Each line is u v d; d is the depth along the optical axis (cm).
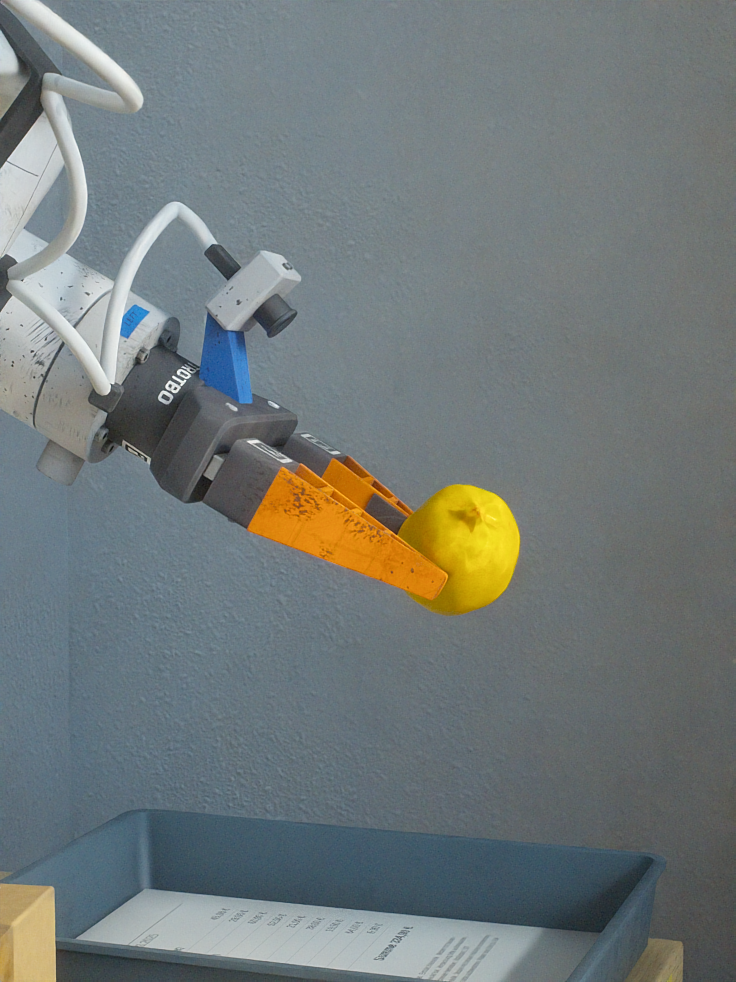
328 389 162.3
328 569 163.7
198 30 163.0
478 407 158.6
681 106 151.5
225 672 167.4
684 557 154.6
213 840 127.7
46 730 168.5
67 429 90.9
